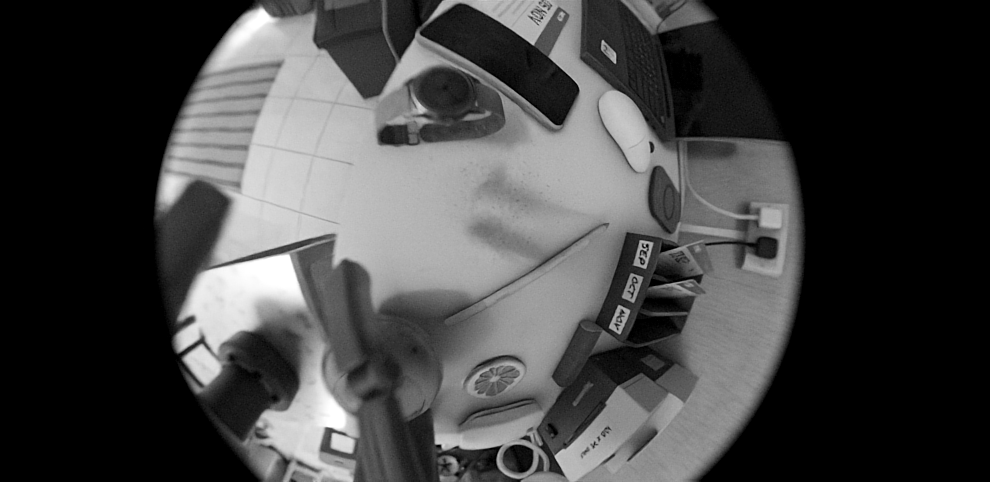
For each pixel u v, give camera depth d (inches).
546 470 4.01
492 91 3.20
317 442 31.63
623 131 5.31
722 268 6.69
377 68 18.65
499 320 6.19
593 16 4.53
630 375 6.33
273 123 20.10
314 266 20.06
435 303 5.45
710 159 7.89
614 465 4.52
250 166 19.88
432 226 5.07
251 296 5.79
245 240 21.70
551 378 7.86
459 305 5.68
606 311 7.46
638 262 6.52
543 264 6.06
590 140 6.11
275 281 6.32
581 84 5.63
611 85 6.09
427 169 4.77
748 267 4.51
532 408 6.96
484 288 5.81
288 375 6.32
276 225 24.25
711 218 8.01
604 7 4.57
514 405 7.25
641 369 6.81
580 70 5.51
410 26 7.80
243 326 5.59
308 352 7.27
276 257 6.23
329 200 27.33
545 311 6.72
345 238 4.43
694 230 9.23
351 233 4.46
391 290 5.02
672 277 8.89
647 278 5.92
